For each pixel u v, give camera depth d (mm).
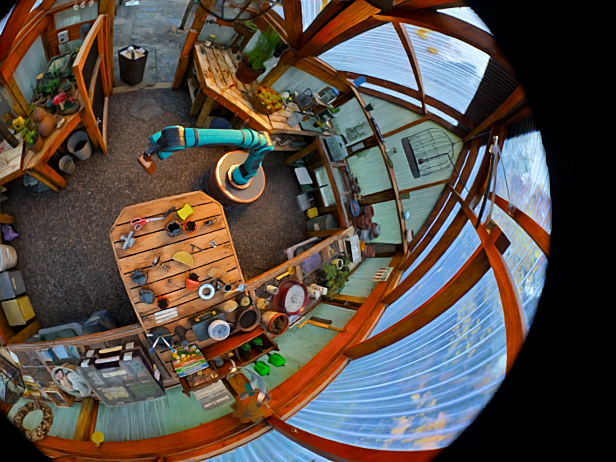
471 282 198
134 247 907
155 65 1879
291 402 541
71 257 1214
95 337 681
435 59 246
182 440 330
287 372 826
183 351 879
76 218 1300
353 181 2028
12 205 822
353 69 1127
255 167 1319
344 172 2074
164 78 1923
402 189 1583
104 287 1342
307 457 139
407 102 1151
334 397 448
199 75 1426
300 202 2680
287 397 577
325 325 1080
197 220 1112
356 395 347
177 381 848
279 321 1114
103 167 1493
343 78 1432
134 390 570
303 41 921
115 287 1402
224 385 818
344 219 1944
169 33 2039
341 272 1559
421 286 663
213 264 1115
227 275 1146
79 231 1299
